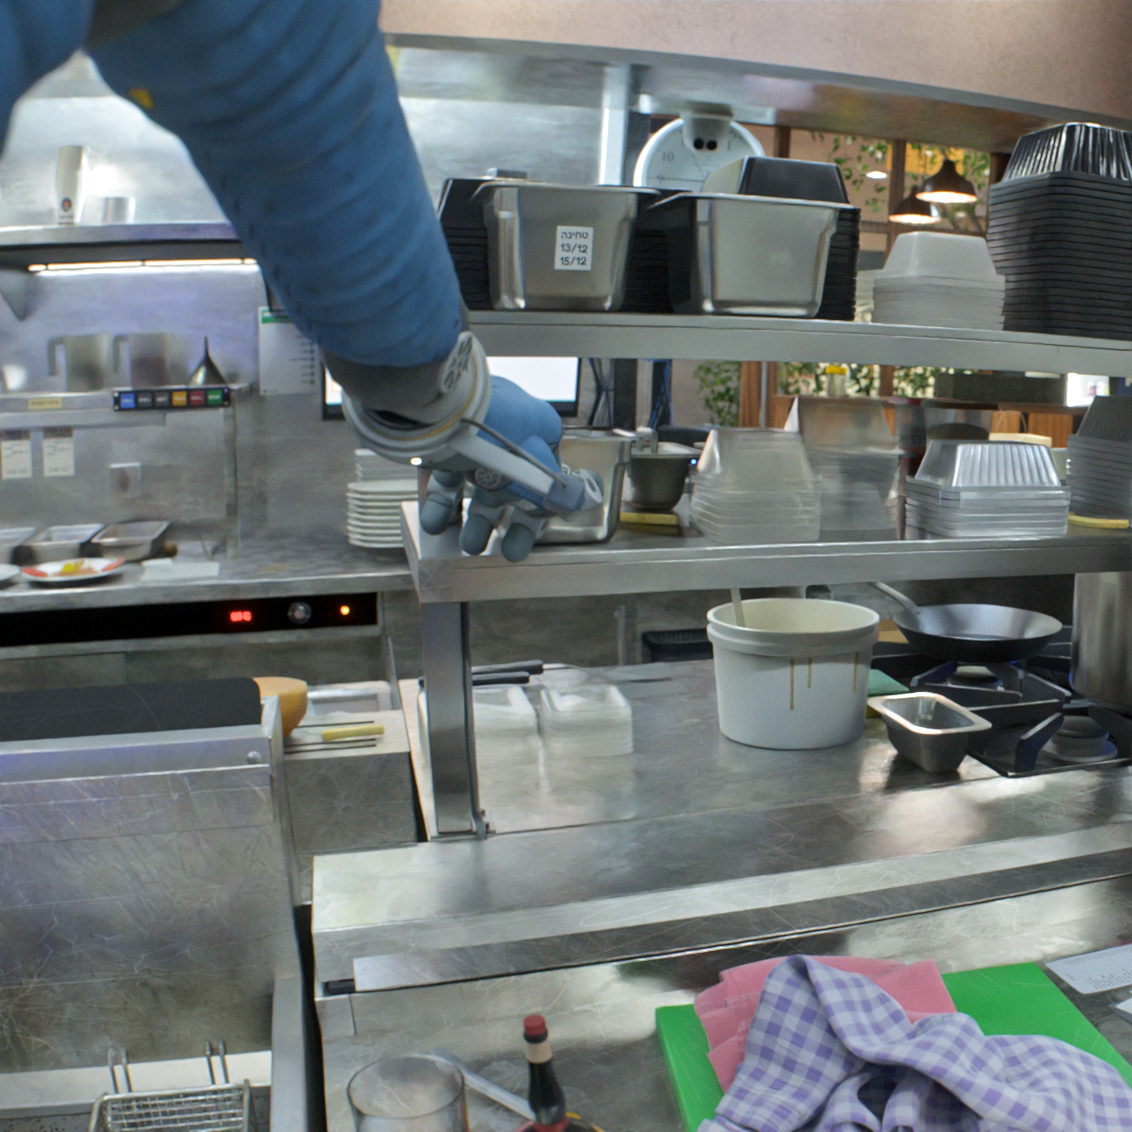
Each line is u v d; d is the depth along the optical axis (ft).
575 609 9.657
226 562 8.822
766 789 4.854
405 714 5.403
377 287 1.538
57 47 0.622
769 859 3.620
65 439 8.003
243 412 9.755
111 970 2.734
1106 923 3.936
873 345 3.843
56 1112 2.585
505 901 3.156
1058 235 4.158
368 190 1.353
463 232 3.709
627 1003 3.189
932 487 4.235
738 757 5.214
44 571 7.724
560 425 2.725
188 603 8.011
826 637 5.282
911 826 3.972
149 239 7.606
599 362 11.391
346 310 1.564
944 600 13.838
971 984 3.344
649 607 12.118
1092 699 5.940
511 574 3.401
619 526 4.027
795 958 2.715
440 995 2.934
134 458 9.284
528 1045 2.069
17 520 8.770
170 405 8.315
